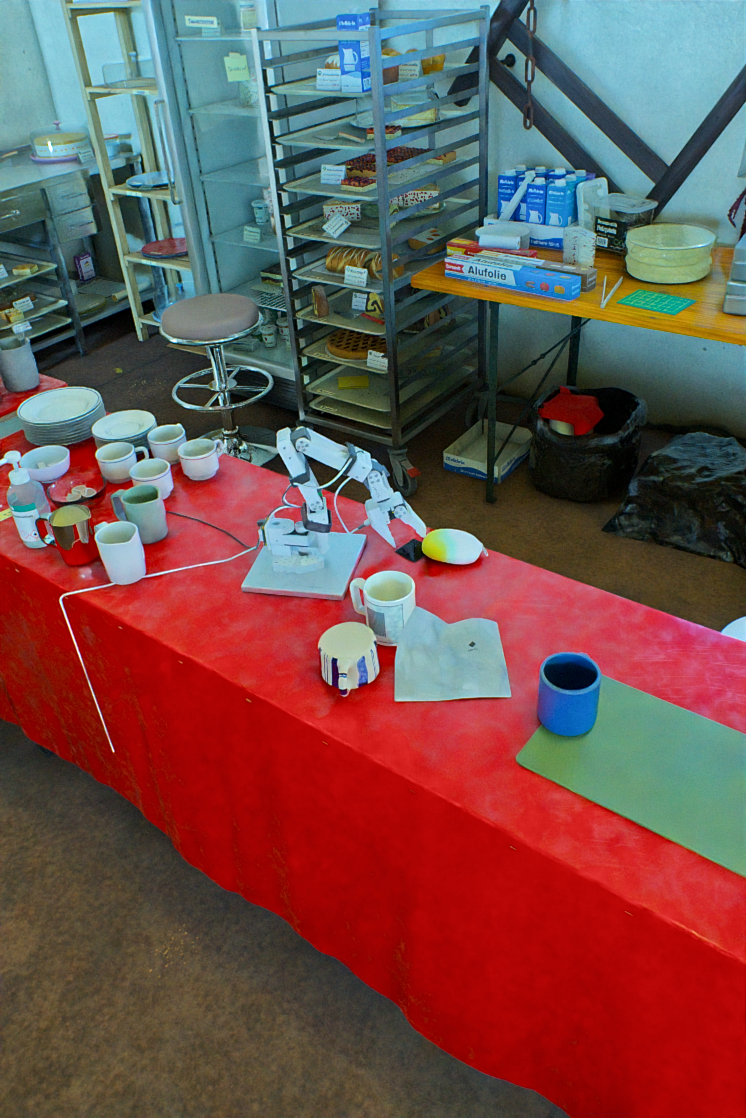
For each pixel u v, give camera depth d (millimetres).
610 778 1138
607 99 2945
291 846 1476
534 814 1104
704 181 2896
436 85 3275
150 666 1491
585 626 1391
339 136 2761
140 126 4188
